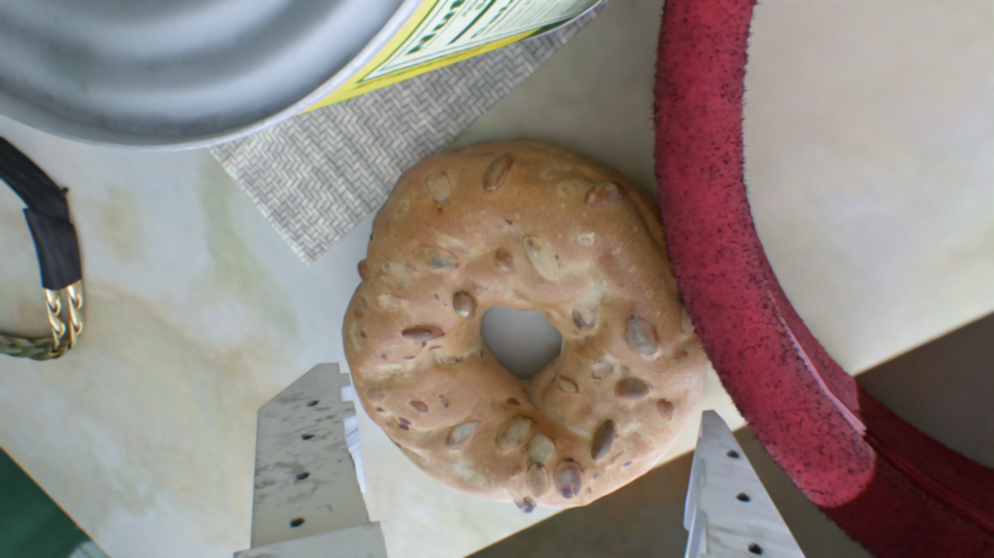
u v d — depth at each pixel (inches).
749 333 4.44
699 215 4.21
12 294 9.18
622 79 5.72
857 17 5.05
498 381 6.58
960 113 5.09
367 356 6.29
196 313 8.28
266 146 7.00
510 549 8.17
